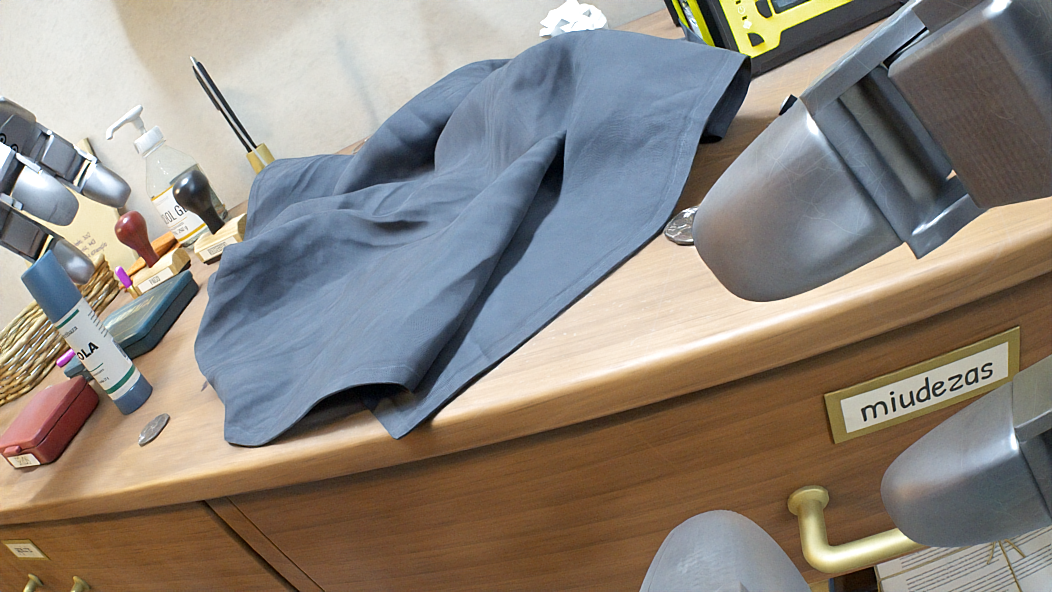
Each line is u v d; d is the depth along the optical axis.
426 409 0.204
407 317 0.222
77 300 0.309
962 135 0.060
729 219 0.094
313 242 0.324
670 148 0.234
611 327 0.198
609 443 0.226
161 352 0.392
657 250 0.220
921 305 0.156
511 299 0.233
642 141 0.243
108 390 0.325
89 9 0.566
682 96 0.239
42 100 0.633
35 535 0.380
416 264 0.263
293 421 0.222
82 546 0.363
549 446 0.231
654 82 0.248
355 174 0.400
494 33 0.546
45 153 0.362
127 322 0.432
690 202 0.236
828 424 0.209
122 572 0.369
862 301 0.158
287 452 0.225
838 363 0.195
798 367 0.198
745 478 0.227
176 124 0.632
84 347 0.312
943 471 0.091
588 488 0.240
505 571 0.279
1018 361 0.182
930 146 0.082
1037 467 0.078
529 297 0.229
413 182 0.398
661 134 0.237
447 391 0.206
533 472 0.239
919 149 0.083
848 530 0.238
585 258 0.234
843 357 0.193
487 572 0.281
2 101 0.315
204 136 0.636
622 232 0.237
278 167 0.475
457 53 0.560
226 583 0.337
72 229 0.698
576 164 0.272
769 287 0.096
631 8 0.518
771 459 0.221
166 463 0.261
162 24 0.571
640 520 0.247
